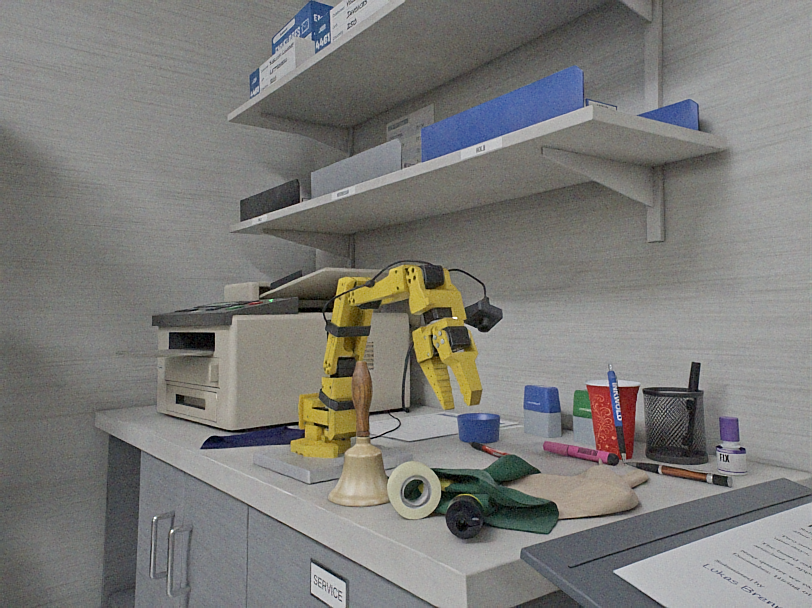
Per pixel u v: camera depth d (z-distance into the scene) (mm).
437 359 780
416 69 1444
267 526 879
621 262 1153
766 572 481
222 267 1877
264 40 1991
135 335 1735
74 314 1658
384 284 832
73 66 1690
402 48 1334
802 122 934
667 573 457
